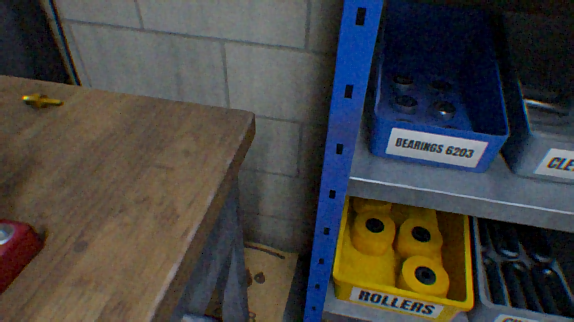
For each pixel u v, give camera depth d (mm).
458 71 645
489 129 479
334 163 433
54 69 908
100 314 263
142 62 938
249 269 1157
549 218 428
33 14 844
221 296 684
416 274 671
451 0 713
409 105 552
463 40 613
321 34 804
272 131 1003
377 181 443
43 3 882
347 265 737
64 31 921
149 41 895
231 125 449
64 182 361
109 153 398
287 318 1177
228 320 744
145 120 449
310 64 855
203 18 831
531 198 433
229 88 939
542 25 584
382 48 519
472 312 650
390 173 455
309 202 1158
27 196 345
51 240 309
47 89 493
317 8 770
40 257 296
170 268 294
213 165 391
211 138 427
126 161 390
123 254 302
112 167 381
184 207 344
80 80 1013
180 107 475
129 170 379
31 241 288
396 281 699
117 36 902
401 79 624
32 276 283
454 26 602
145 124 442
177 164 390
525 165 450
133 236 316
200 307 416
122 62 949
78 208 337
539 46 603
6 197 343
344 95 372
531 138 428
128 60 942
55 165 380
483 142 428
